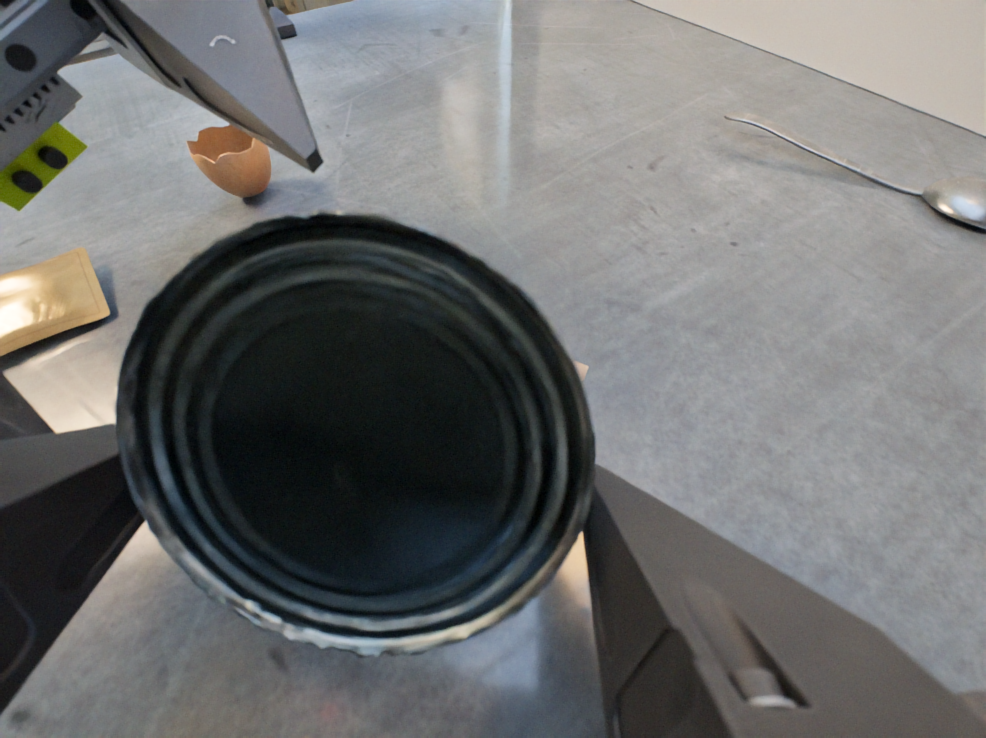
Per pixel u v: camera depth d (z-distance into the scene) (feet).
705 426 0.537
